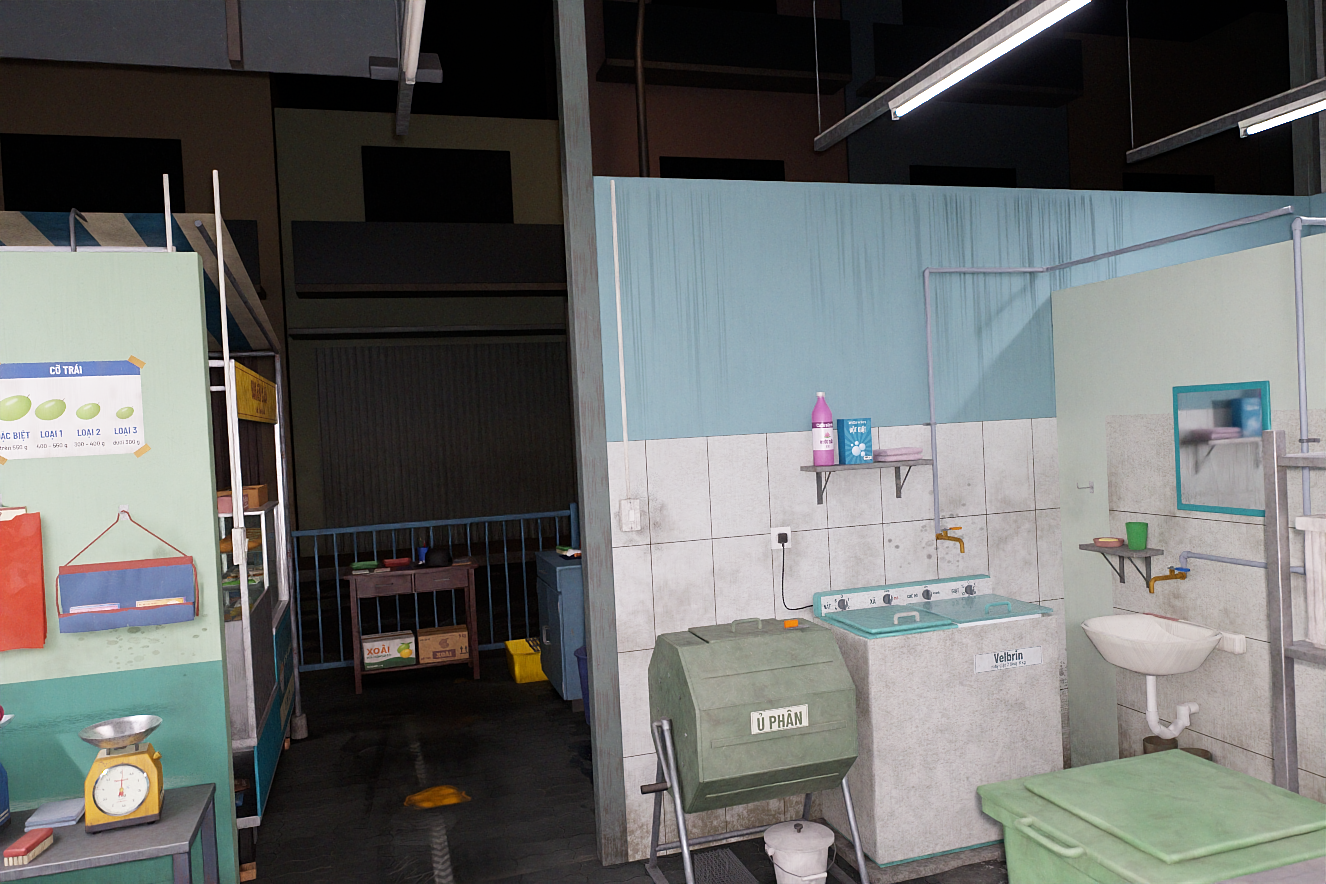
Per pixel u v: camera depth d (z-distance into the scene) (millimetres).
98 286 3079
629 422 3652
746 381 3792
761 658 3231
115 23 3324
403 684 6445
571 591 5591
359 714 5796
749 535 3797
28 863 2618
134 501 3112
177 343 3147
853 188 3927
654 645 3684
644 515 3670
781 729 3128
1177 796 1860
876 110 3515
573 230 3585
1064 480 4196
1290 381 3144
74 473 3061
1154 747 3577
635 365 3658
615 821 3643
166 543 3128
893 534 3987
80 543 3067
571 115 3581
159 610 3089
